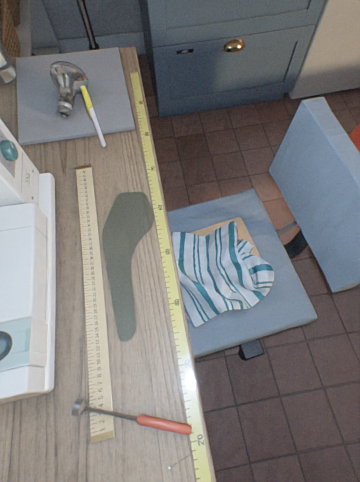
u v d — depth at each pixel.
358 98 1.826
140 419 0.457
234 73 1.546
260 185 1.570
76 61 0.797
